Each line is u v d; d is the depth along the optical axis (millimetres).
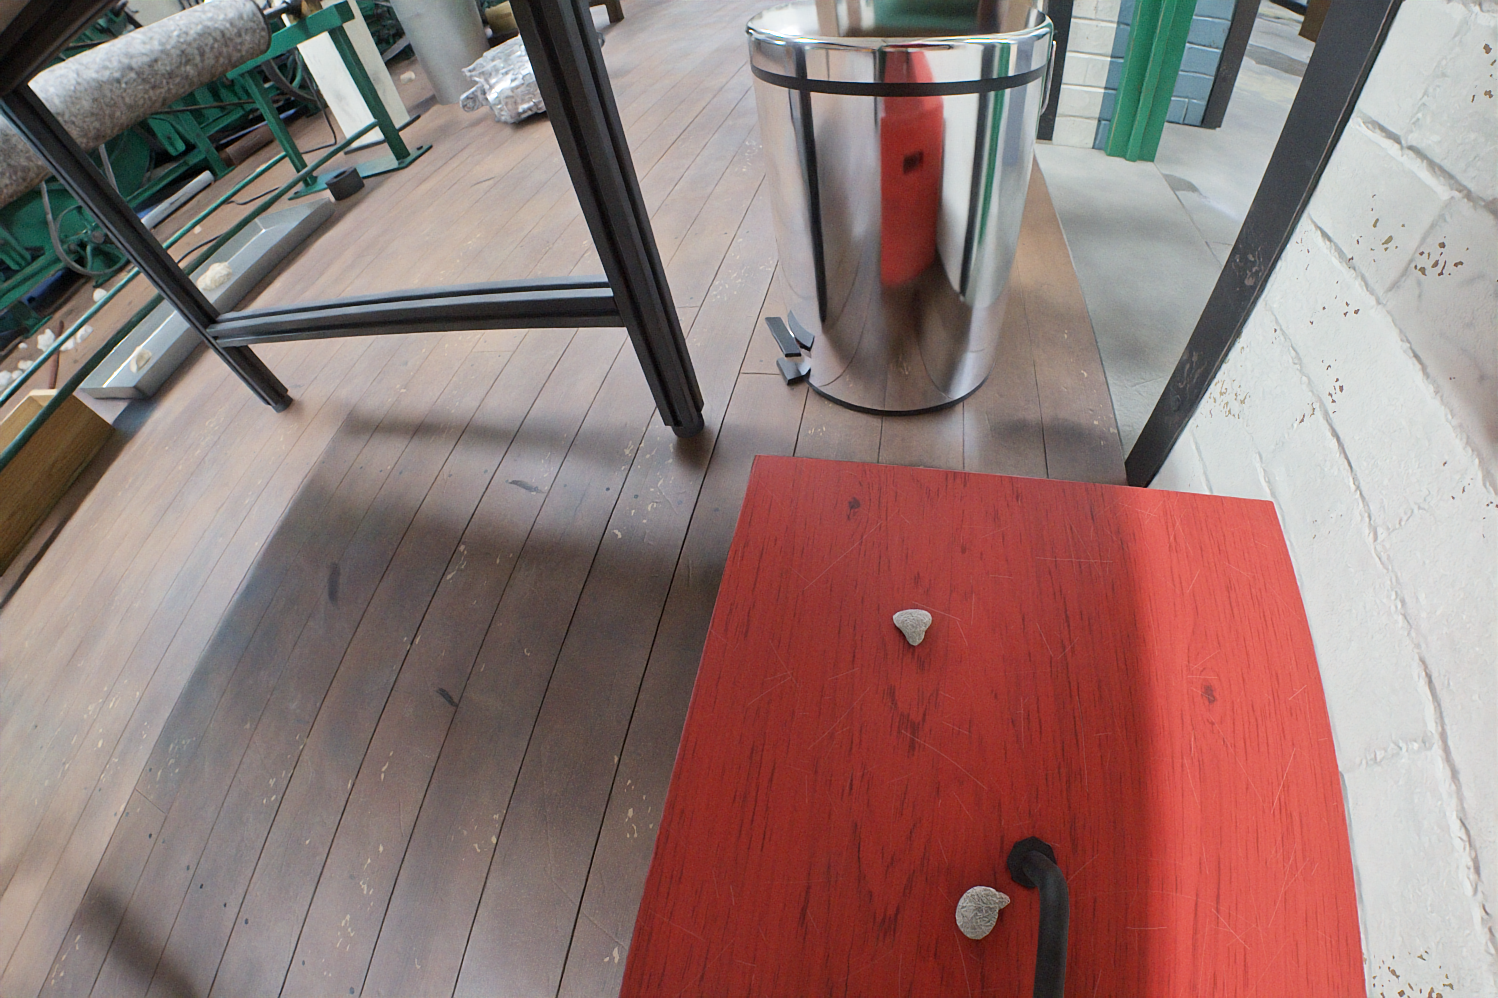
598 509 670
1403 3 175
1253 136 1213
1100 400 689
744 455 694
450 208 1322
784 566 294
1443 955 135
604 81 392
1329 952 151
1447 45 157
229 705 547
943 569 283
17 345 1798
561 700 535
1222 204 978
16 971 333
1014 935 183
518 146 1546
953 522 298
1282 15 2597
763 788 231
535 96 1573
